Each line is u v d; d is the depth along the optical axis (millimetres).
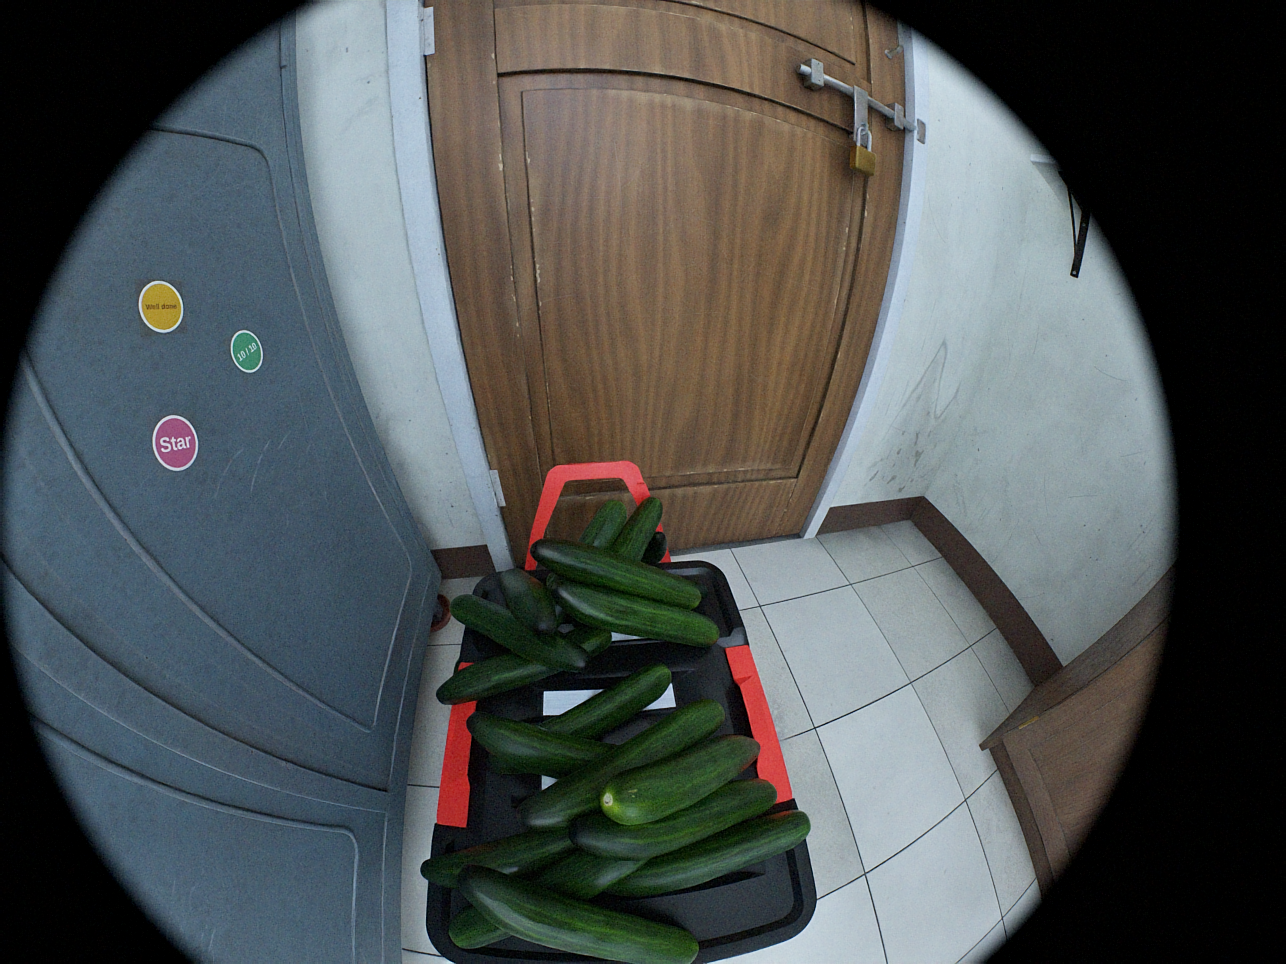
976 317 408
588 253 399
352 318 391
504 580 361
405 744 405
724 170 311
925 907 169
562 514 724
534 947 139
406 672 469
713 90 223
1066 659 286
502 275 404
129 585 93
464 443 562
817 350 516
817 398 592
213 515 173
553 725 263
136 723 72
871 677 533
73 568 54
